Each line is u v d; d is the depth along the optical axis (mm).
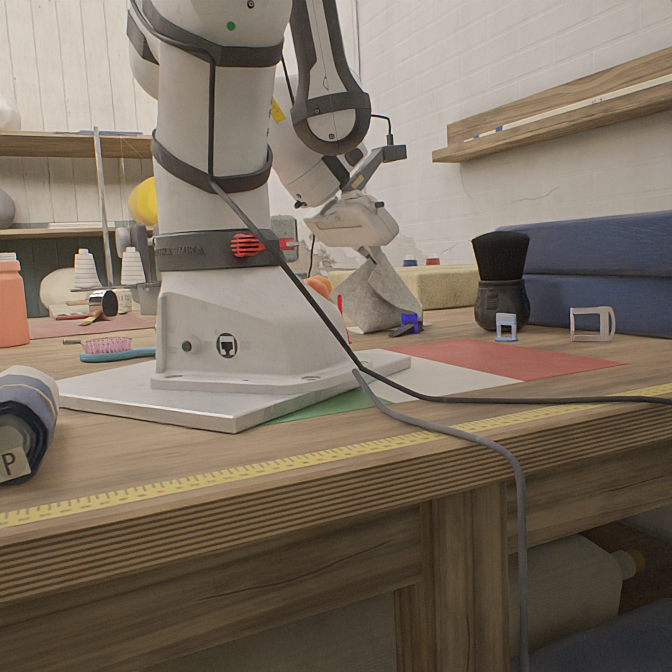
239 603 432
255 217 607
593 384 571
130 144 3689
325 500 381
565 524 559
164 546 341
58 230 3395
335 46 775
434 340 898
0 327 1065
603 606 1016
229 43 523
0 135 3262
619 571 1090
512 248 909
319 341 569
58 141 3493
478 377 626
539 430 449
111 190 4147
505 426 453
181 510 343
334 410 524
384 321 1018
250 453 421
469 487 427
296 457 406
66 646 386
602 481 574
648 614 894
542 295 966
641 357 688
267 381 542
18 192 3918
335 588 464
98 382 628
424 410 510
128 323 1392
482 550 495
